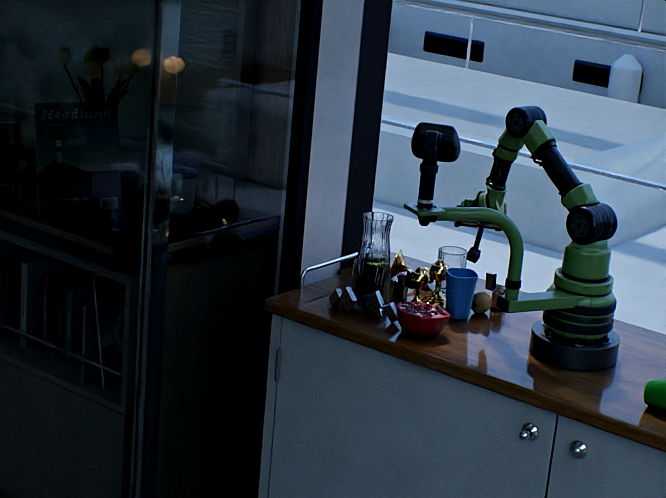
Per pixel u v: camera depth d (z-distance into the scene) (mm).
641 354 2727
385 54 3232
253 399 3488
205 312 3241
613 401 2472
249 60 3315
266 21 3291
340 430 2796
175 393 3222
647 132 6868
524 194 6142
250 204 3428
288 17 3248
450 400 2616
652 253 6175
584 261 2589
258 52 3323
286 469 2907
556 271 2648
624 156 6458
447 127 2418
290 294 2877
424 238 6051
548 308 2563
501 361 2614
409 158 6490
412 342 2668
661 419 2412
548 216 6075
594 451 2444
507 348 2687
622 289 5601
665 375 2626
